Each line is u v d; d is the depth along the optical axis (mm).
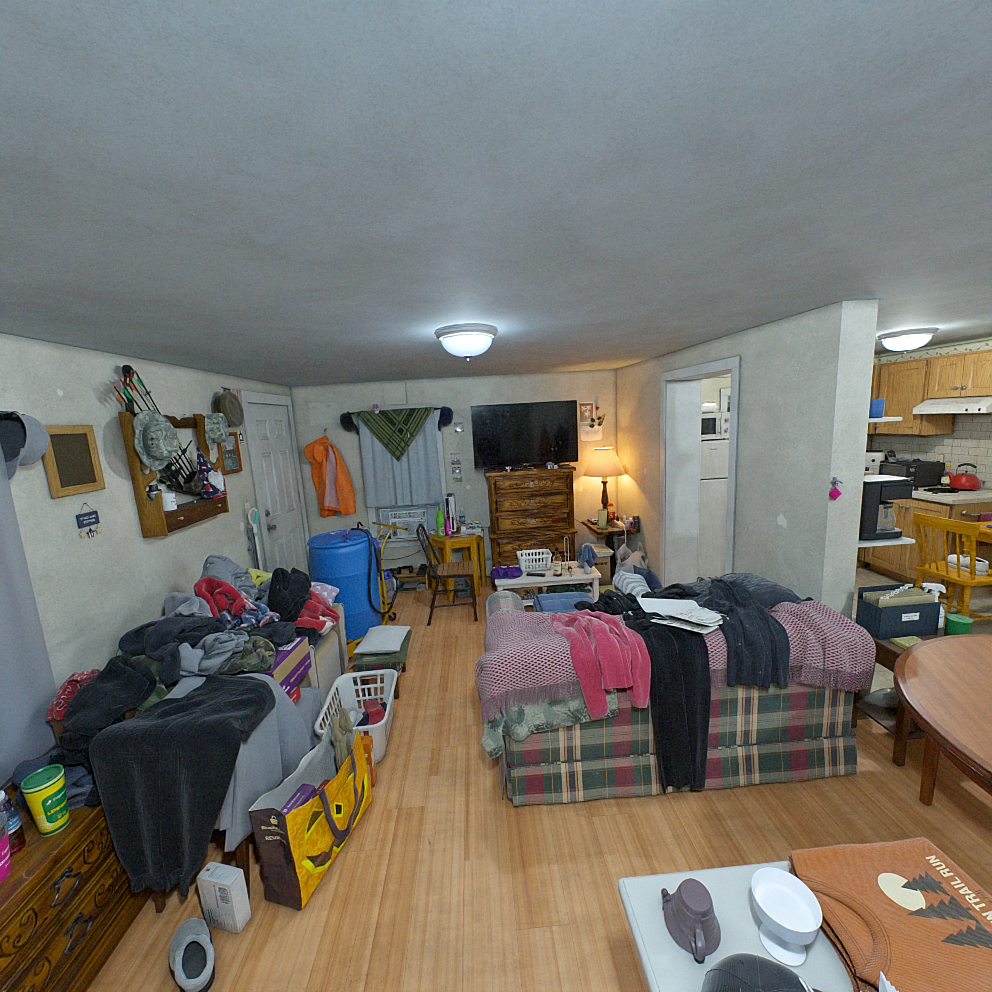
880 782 2064
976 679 1634
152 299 1471
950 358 3899
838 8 525
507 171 830
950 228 1251
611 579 4755
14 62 528
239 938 1579
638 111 685
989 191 1032
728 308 2121
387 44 537
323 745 2002
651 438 4112
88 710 1658
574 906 1619
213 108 623
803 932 790
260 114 641
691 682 1937
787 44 573
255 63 552
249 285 1388
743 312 2234
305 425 4716
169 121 643
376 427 4654
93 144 681
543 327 2319
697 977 819
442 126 692
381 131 695
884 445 4930
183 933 1527
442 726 2615
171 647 1894
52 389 2000
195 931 1531
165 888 1702
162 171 762
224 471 3291
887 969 772
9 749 1635
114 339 2023
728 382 4885
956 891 885
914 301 2208
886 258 1491
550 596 2751
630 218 1065
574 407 4598
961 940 804
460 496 4934
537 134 726
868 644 2010
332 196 881
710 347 3133
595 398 4835
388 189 868
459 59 566
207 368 3066
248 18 492
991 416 3898
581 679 1922
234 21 494
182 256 1131
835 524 2291
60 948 1378
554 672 1940
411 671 3214
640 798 2053
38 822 1414
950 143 823
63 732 1741
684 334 2799
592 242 1201
